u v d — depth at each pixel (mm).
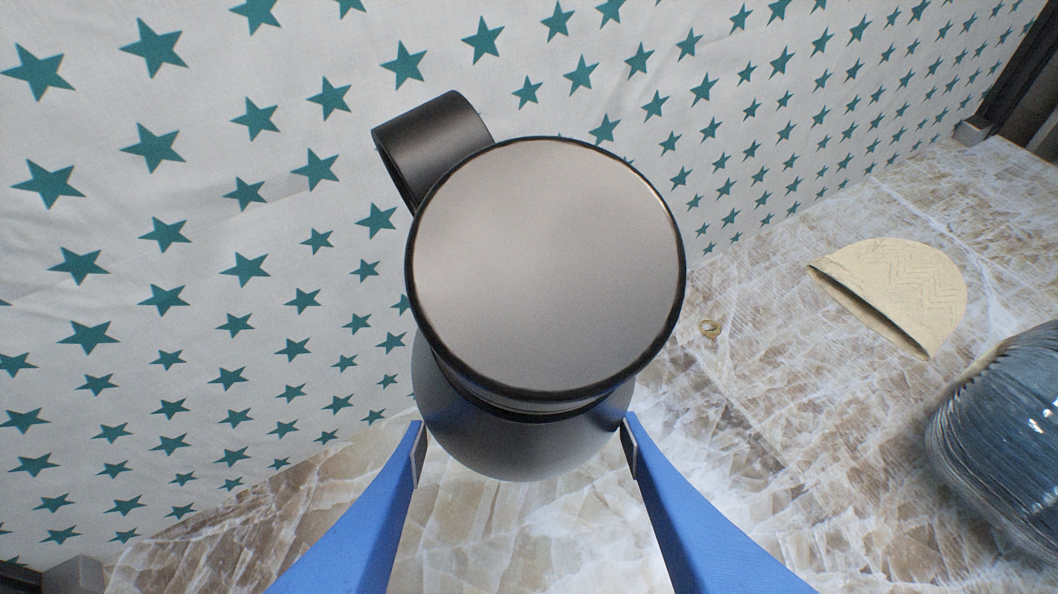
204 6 296
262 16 313
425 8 357
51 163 309
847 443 626
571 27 422
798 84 622
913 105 805
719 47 517
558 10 406
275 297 459
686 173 633
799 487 598
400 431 664
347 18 337
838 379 677
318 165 396
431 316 82
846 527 569
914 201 865
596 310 84
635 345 82
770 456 621
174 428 504
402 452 159
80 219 338
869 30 619
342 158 402
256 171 375
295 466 643
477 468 172
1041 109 1747
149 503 560
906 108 800
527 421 112
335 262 465
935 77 779
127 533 575
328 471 637
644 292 85
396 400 657
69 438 451
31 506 481
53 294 362
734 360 702
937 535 559
